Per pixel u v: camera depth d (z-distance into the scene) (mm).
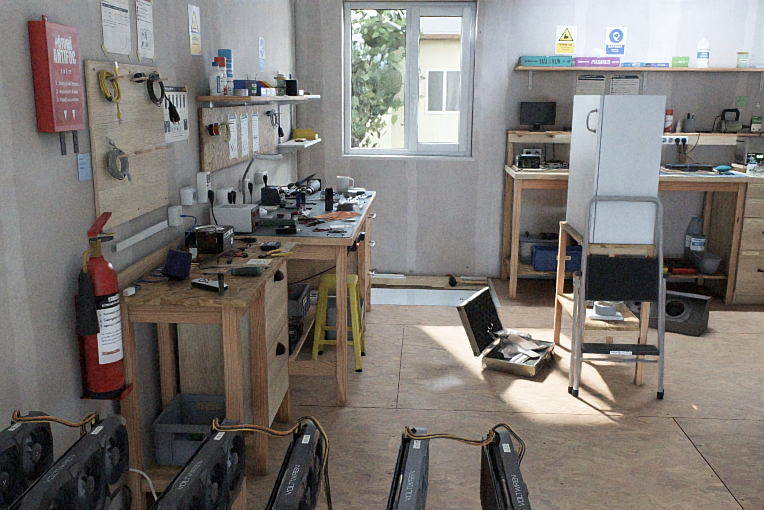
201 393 2712
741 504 2557
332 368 3313
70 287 2009
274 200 4074
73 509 1023
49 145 1881
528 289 5385
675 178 4823
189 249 2696
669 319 4485
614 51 5276
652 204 3418
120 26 2297
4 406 1701
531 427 3138
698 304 4473
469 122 5570
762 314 4814
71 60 1895
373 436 3042
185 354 2681
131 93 2361
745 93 5289
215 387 2703
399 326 4495
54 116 1814
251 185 3840
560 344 4194
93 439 1085
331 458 2854
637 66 5132
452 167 5530
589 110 3535
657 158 3370
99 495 1103
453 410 3300
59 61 1833
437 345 4159
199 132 3135
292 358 3303
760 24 5180
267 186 4131
